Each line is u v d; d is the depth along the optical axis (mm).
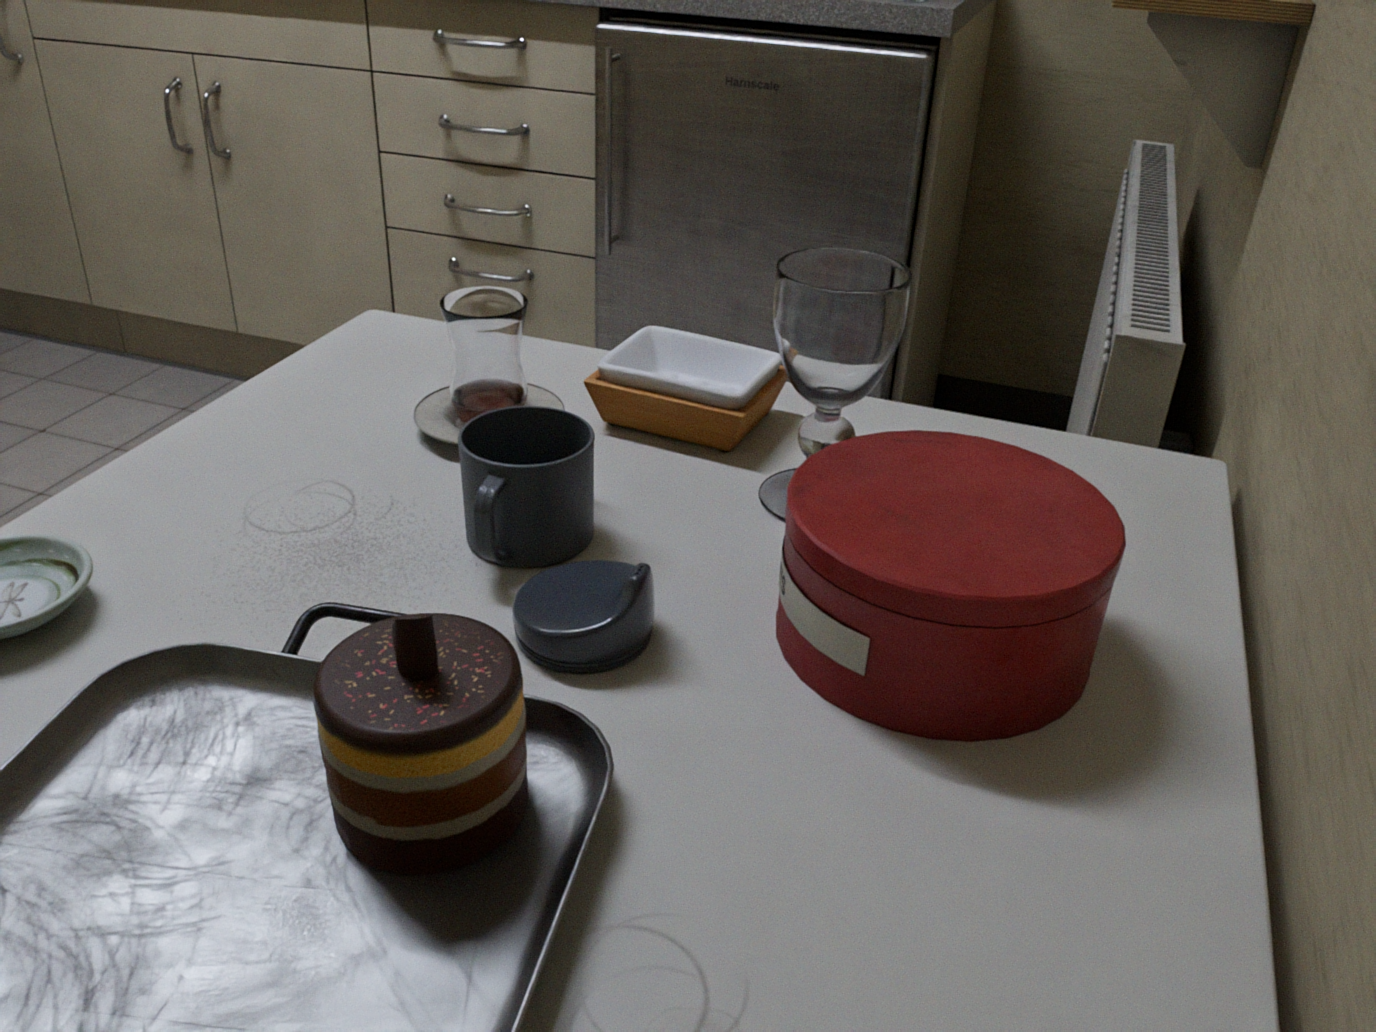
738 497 764
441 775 453
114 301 2571
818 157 1842
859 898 480
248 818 502
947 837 511
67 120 2375
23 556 651
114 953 439
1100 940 465
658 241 2006
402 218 2209
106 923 451
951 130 1926
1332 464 588
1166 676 615
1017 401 2547
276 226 2320
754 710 580
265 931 451
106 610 633
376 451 802
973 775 545
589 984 439
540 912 463
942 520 581
